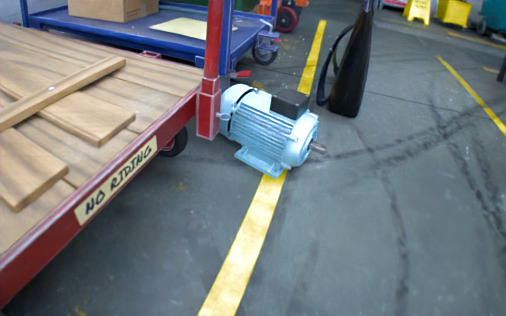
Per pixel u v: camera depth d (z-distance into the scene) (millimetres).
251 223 504
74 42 736
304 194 581
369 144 757
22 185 249
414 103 1012
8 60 587
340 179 625
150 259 413
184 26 1042
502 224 423
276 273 402
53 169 281
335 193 582
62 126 369
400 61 1508
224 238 469
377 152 722
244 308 342
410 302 320
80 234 434
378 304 329
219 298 357
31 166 278
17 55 621
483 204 495
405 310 308
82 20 1108
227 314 332
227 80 822
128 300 336
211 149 717
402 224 483
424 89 1148
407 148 735
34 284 320
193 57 836
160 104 468
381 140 776
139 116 428
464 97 1085
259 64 1297
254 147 651
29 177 262
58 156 320
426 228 463
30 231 213
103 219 477
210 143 740
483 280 315
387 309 317
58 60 610
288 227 497
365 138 786
